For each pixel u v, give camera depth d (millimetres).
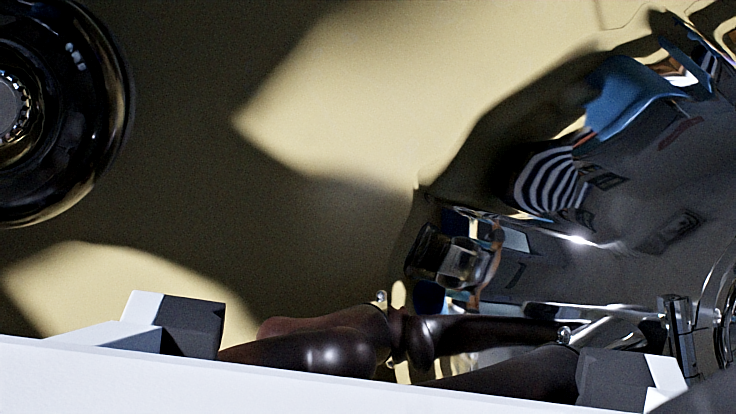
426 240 343
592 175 321
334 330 348
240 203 423
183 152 421
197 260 423
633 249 314
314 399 226
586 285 317
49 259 419
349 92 424
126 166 419
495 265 327
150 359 232
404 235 355
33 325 420
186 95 420
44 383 221
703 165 315
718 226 311
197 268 423
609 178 320
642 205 316
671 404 128
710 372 308
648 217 315
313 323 366
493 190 333
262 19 420
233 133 422
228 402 222
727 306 304
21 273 419
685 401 127
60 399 217
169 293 423
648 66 332
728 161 315
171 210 421
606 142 324
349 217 426
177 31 419
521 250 324
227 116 421
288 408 223
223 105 421
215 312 278
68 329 421
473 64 426
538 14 427
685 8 350
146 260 421
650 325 313
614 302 315
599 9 429
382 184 426
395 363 356
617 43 343
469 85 427
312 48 422
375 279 428
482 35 426
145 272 422
